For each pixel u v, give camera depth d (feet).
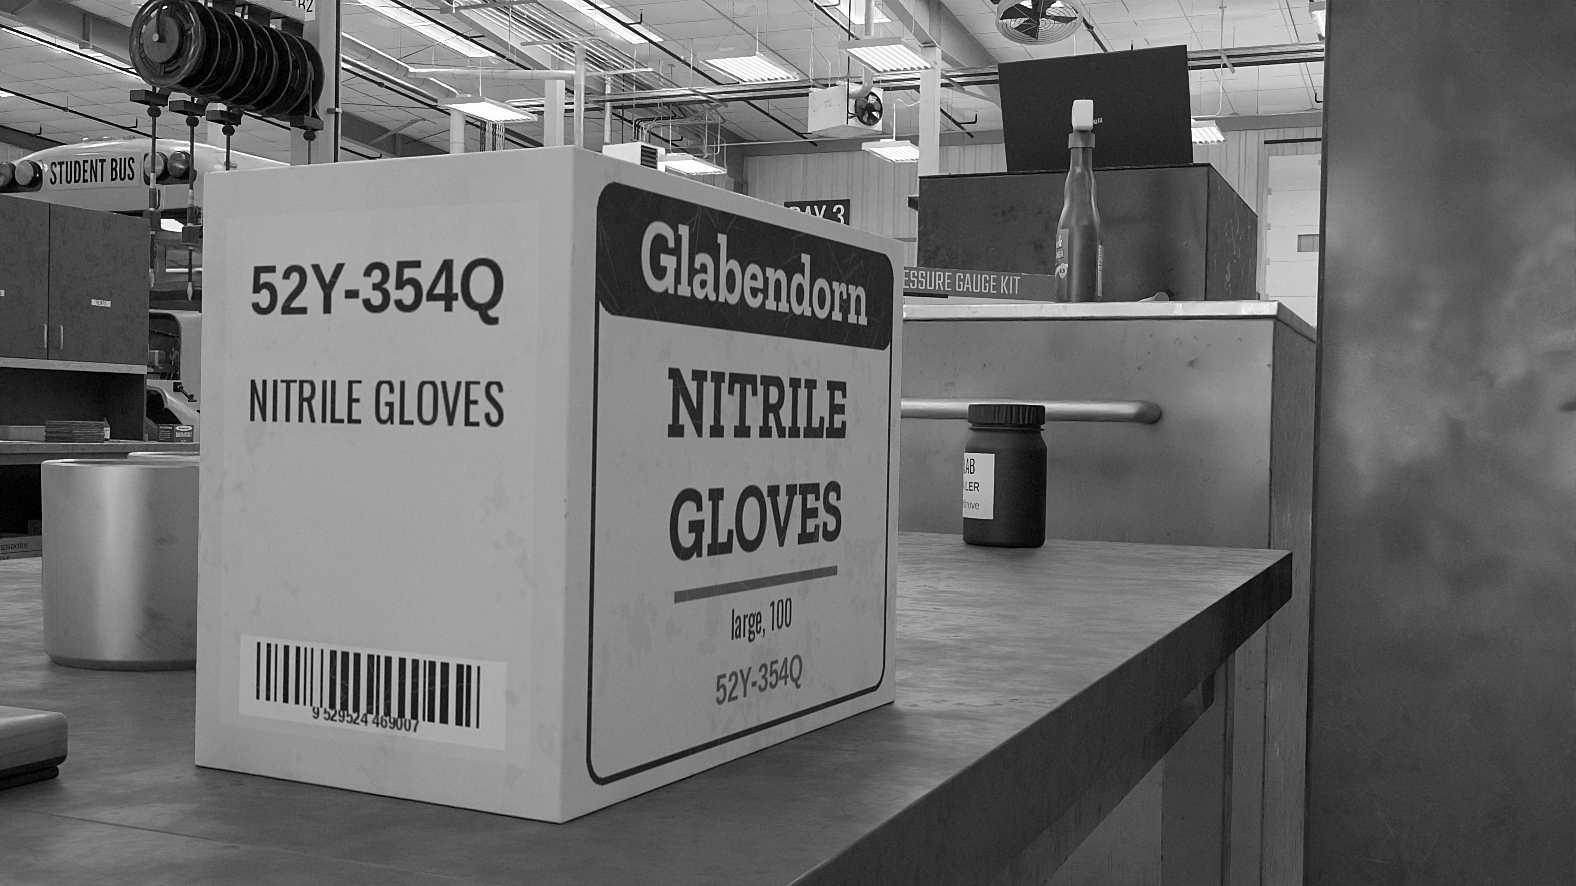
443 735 1.270
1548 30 2.729
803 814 1.268
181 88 28.965
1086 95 8.798
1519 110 2.747
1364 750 2.853
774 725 1.535
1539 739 2.741
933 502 6.429
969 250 8.264
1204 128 67.327
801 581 1.579
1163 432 6.064
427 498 1.276
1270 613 3.827
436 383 1.271
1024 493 4.186
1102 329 6.154
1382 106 2.834
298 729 1.341
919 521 6.453
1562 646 2.726
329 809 1.254
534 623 1.228
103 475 1.884
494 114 67.528
